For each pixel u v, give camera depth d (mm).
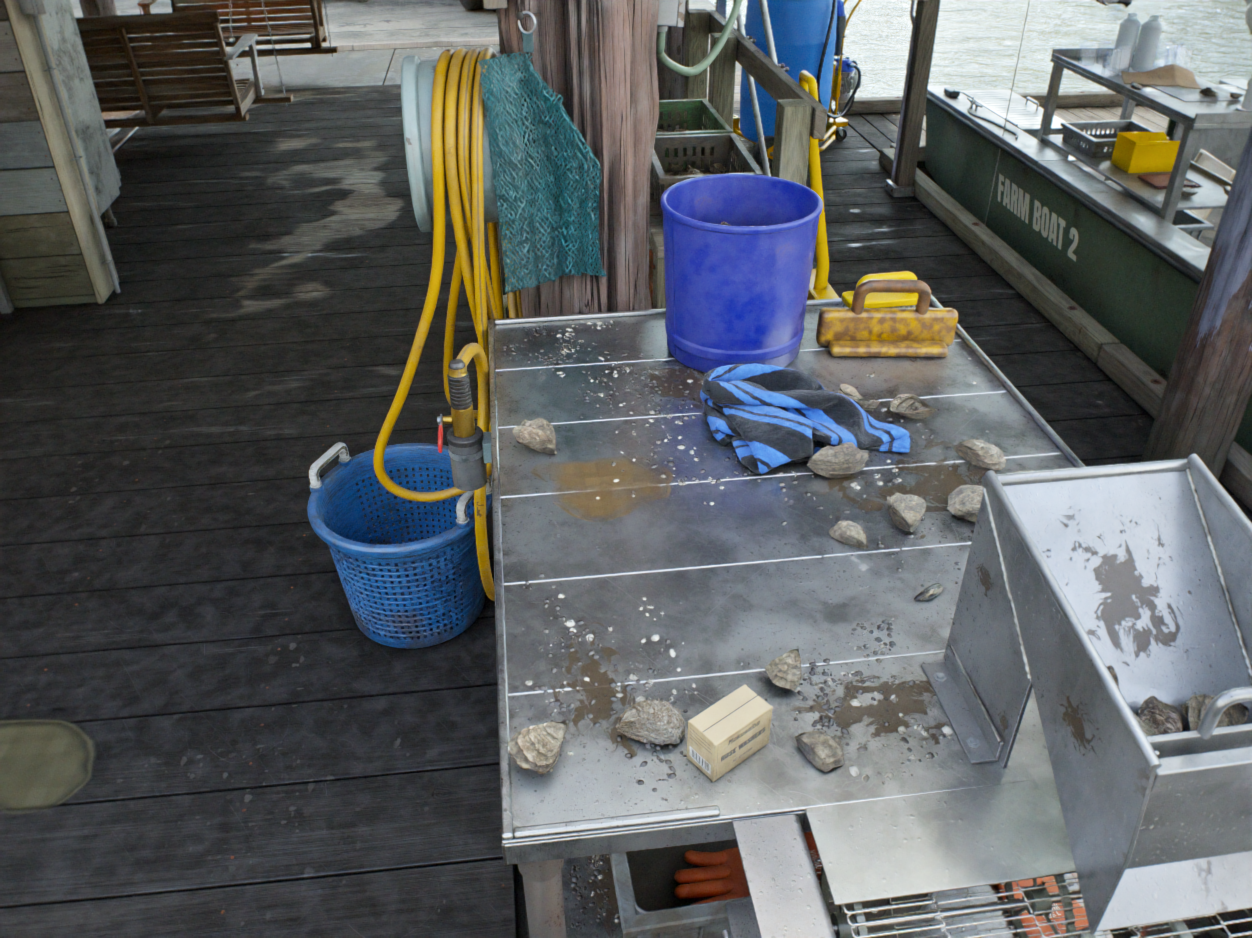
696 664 1206
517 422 1670
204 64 5864
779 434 1542
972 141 5002
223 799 2136
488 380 1817
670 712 1110
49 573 2765
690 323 1763
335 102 7018
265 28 7377
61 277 4153
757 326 1730
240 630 2573
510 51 1852
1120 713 836
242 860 2012
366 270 4512
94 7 7628
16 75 3699
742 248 1641
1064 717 933
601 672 1196
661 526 1432
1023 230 4645
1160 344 3706
